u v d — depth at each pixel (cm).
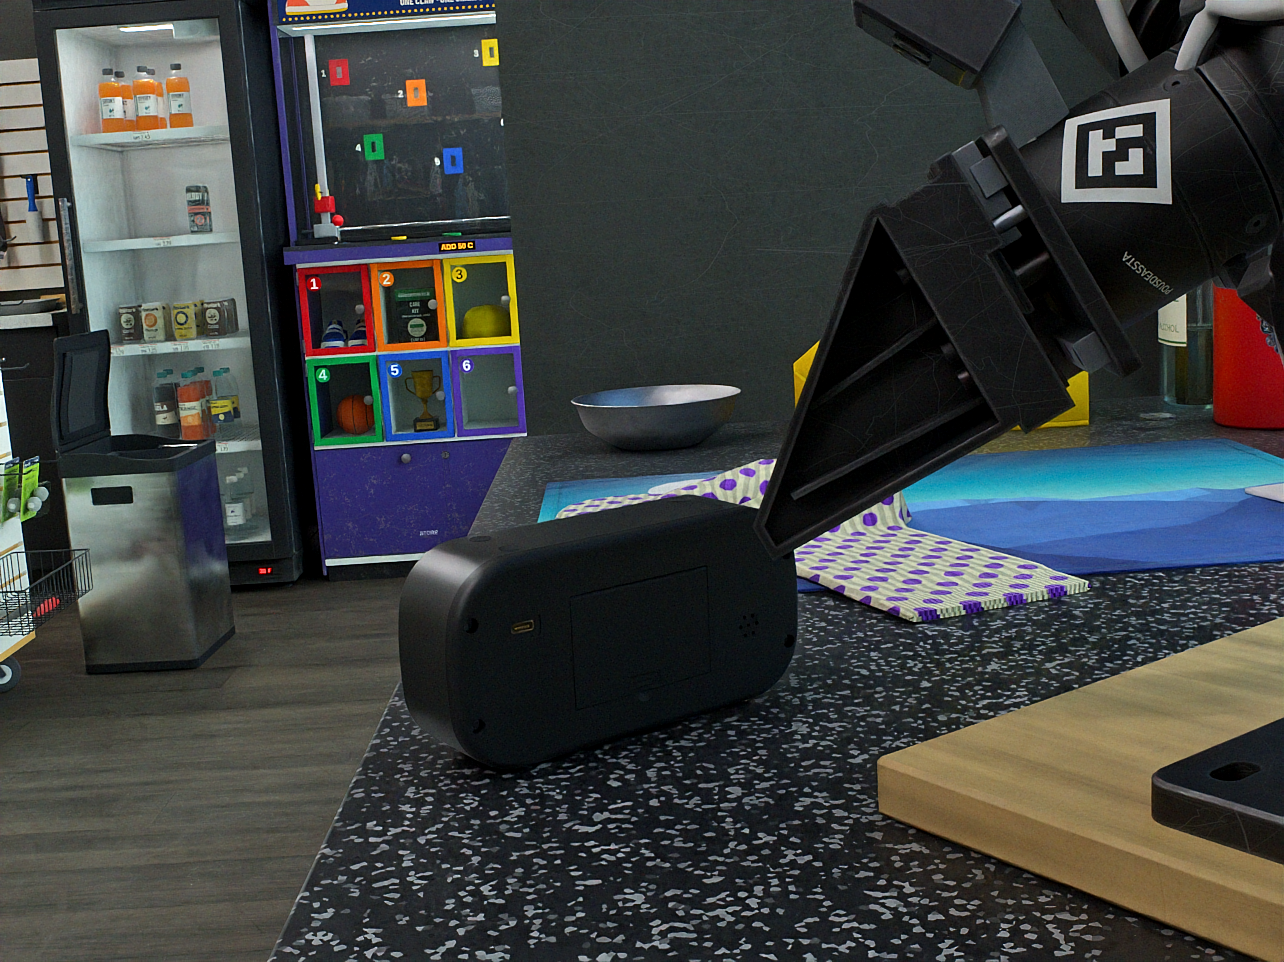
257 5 474.3
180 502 388.7
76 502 388.0
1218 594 59.2
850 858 37.3
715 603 48.2
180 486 389.2
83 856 275.7
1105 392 141.9
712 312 140.0
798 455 41.0
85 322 460.2
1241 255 41.8
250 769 316.9
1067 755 38.7
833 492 41.0
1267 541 66.9
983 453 96.0
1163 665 45.4
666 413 102.7
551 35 135.6
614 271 139.2
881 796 39.5
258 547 472.5
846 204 138.6
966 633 56.2
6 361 473.8
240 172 453.1
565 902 35.9
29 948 239.6
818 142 137.6
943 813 37.7
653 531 46.5
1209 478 82.3
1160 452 91.5
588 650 45.5
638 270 139.3
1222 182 40.0
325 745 329.3
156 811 296.1
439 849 39.5
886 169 138.1
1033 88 42.1
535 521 83.0
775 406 141.6
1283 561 63.7
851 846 38.0
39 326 474.2
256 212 456.8
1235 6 36.9
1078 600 59.7
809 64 136.4
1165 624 55.6
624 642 46.3
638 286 139.5
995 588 60.7
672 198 138.2
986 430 38.1
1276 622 49.1
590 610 45.4
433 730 45.3
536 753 44.9
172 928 244.0
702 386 112.6
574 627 45.1
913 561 65.7
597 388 141.0
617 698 46.5
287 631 428.7
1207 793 33.0
